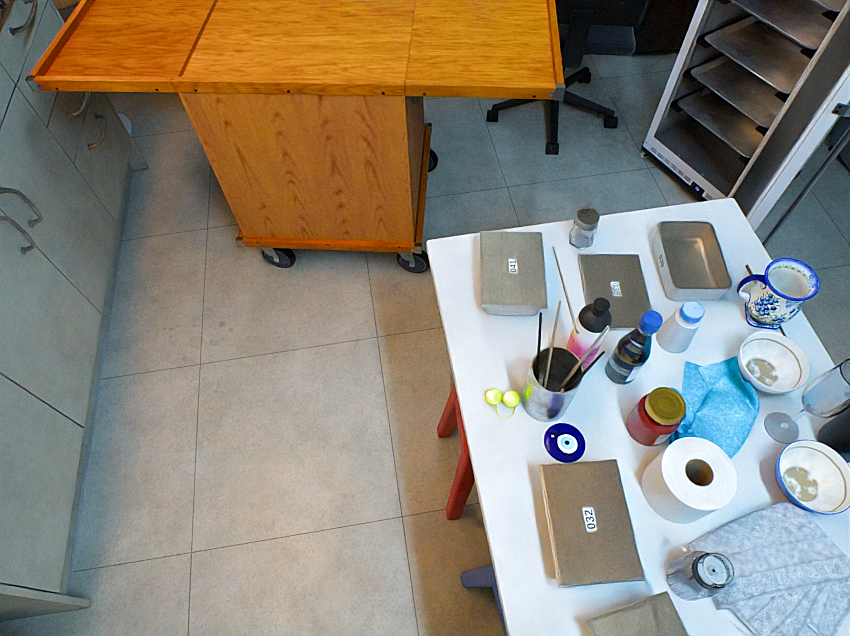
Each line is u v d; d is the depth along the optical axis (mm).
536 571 857
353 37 1495
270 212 1791
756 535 847
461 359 1049
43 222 1551
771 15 1690
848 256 2053
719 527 883
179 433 1750
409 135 1561
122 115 2531
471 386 1020
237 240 1898
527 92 1351
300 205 1754
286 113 1454
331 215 1786
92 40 1520
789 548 833
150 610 1490
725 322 1079
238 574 1534
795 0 1732
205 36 1514
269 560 1551
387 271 2060
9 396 1309
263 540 1579
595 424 978
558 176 2292
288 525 1599
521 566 861
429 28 1509
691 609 824
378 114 1440
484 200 2232
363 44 1477
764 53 1832
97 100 1987
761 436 959
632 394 1005
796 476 914
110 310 1991
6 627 1472
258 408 1789
